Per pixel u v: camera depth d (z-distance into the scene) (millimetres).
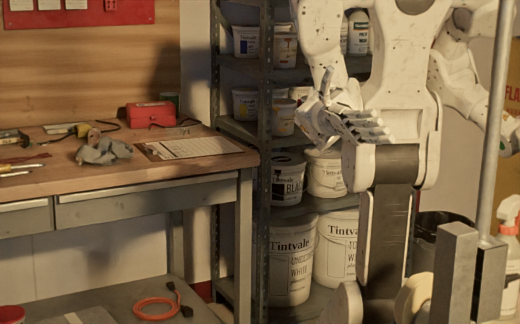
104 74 2823
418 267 3320
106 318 2729
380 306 1987
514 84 3725
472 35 1854
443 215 3468
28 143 2455
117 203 2281
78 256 3033
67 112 2793
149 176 2276
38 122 2751
